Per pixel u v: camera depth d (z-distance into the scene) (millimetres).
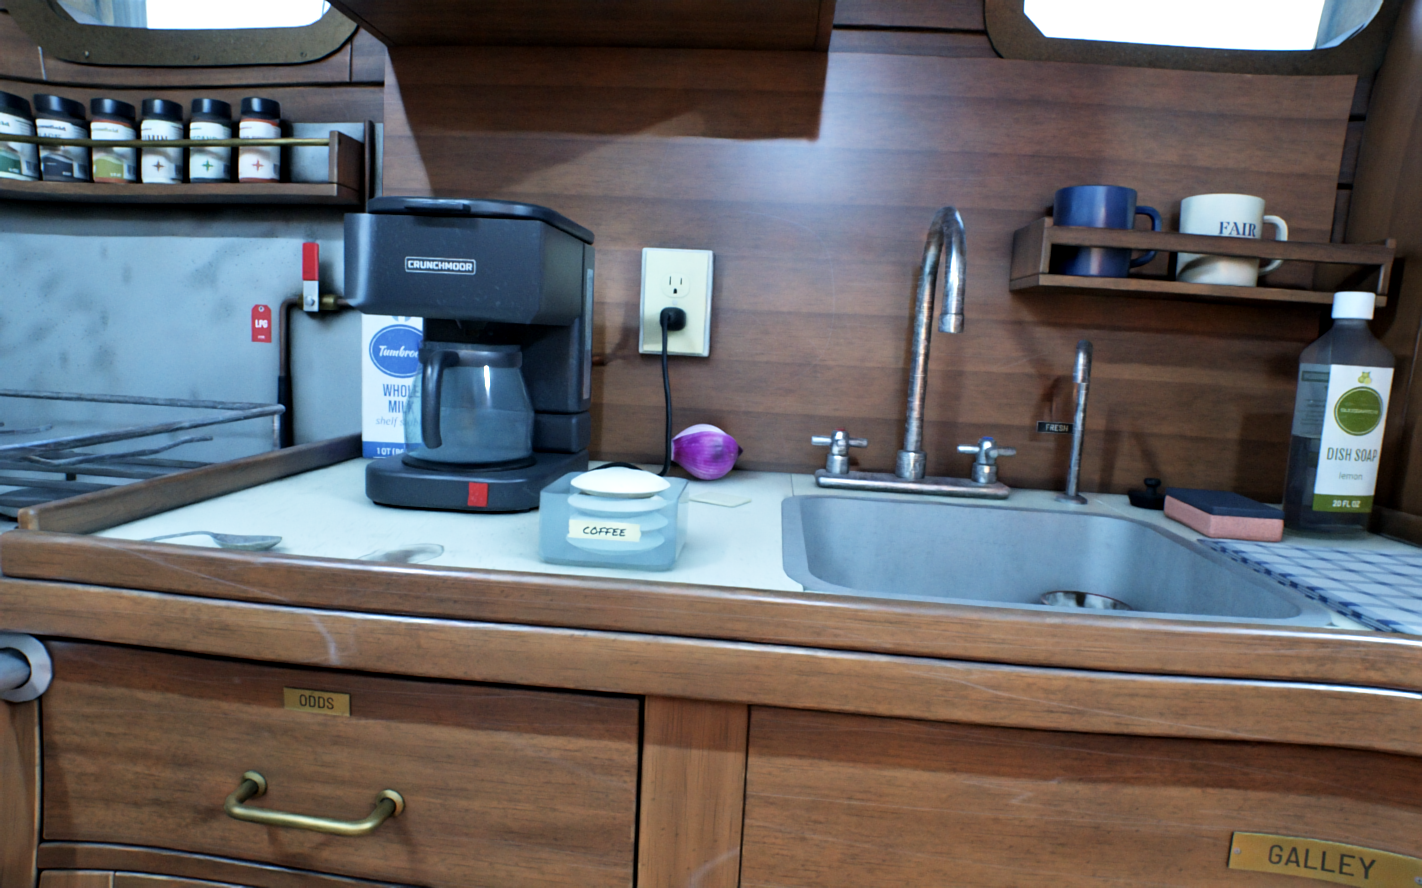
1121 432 985
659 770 482
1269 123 926
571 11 874
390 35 963
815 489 920
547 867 496
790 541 667
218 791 510
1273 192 935
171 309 1069
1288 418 965
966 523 861
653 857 489
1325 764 448
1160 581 762
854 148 971
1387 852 450
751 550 637
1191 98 930
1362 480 776
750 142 980
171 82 1043
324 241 1039
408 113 1010
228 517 658
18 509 734
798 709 470
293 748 501
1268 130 927
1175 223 950
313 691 493
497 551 599
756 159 982
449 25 926
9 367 1100
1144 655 423
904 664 435
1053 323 976
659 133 988
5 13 1064
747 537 678
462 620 456
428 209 670
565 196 1007
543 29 931
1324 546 753
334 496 758
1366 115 928
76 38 1040
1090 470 993
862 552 872
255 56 1023
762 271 997
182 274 1062
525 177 1008
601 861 492
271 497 740
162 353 1078
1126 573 827
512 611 450
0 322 1093
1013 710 433
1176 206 947
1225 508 761
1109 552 843
